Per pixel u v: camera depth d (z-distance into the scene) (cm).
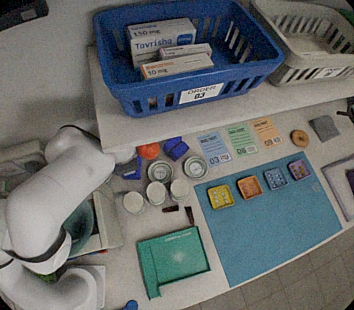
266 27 31.3
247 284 138.8
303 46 42.7
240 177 77.2
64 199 25.3
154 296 58.3
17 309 51.2
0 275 31.5
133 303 56.8
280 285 139.5
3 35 28.6
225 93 32.2
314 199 75.8
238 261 64.6
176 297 59.0
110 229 51.3
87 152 31.9
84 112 55.0
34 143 56.8
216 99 33.0
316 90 37.2
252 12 33.5
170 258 62.9
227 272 63.0
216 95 31.1
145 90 23.1
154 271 61.4
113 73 26.9
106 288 58.3
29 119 49.7
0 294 49.3
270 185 74.8
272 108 34.1
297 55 27.4
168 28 30.2
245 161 80.5
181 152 72.4
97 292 51.8
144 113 29.7
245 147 83.1
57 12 29.7
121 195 70.9
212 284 61.3
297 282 140.8
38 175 25.2
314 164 82.7
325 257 149.7
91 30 35.0
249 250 66.4
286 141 86.2
